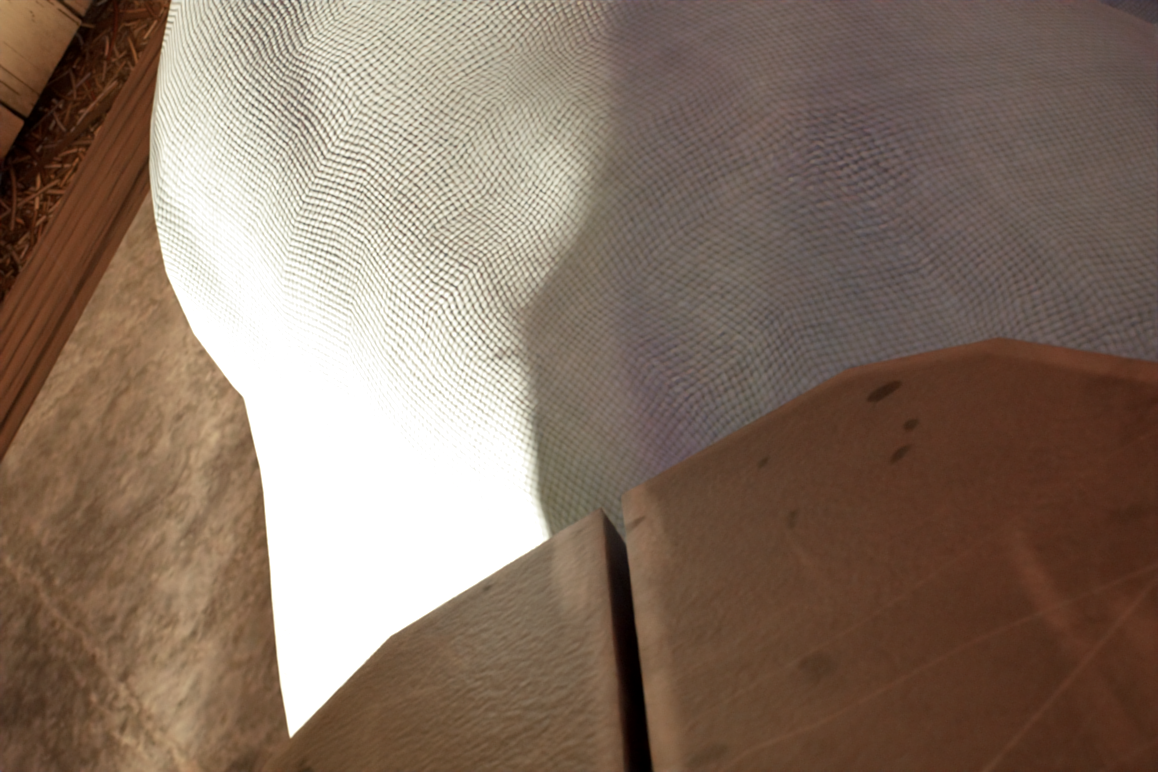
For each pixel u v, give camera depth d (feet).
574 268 0.266
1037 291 0.245
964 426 0.174
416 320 0.274
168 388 1.141
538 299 0.264
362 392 0.288
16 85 6.268
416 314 0.274
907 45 0.277
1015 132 0.264
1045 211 0.254
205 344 0.342
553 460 0.245
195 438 1.109
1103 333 0.241
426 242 0.279
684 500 0.199
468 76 0.296
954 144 0.262
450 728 0.182
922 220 0.254
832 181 0.260
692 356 0.253
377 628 0.442
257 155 0.317
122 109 1.303
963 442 0.171
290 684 0.508
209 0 0.348
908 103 0.268
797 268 0.254
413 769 0.178
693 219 0.263
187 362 1.143
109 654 1.068
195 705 1.017
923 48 0.277
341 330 0.292
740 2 0.287
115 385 1.169
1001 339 0.188
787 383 0.247
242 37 0.334
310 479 0.397
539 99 0.287
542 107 0.286
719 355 0.252
